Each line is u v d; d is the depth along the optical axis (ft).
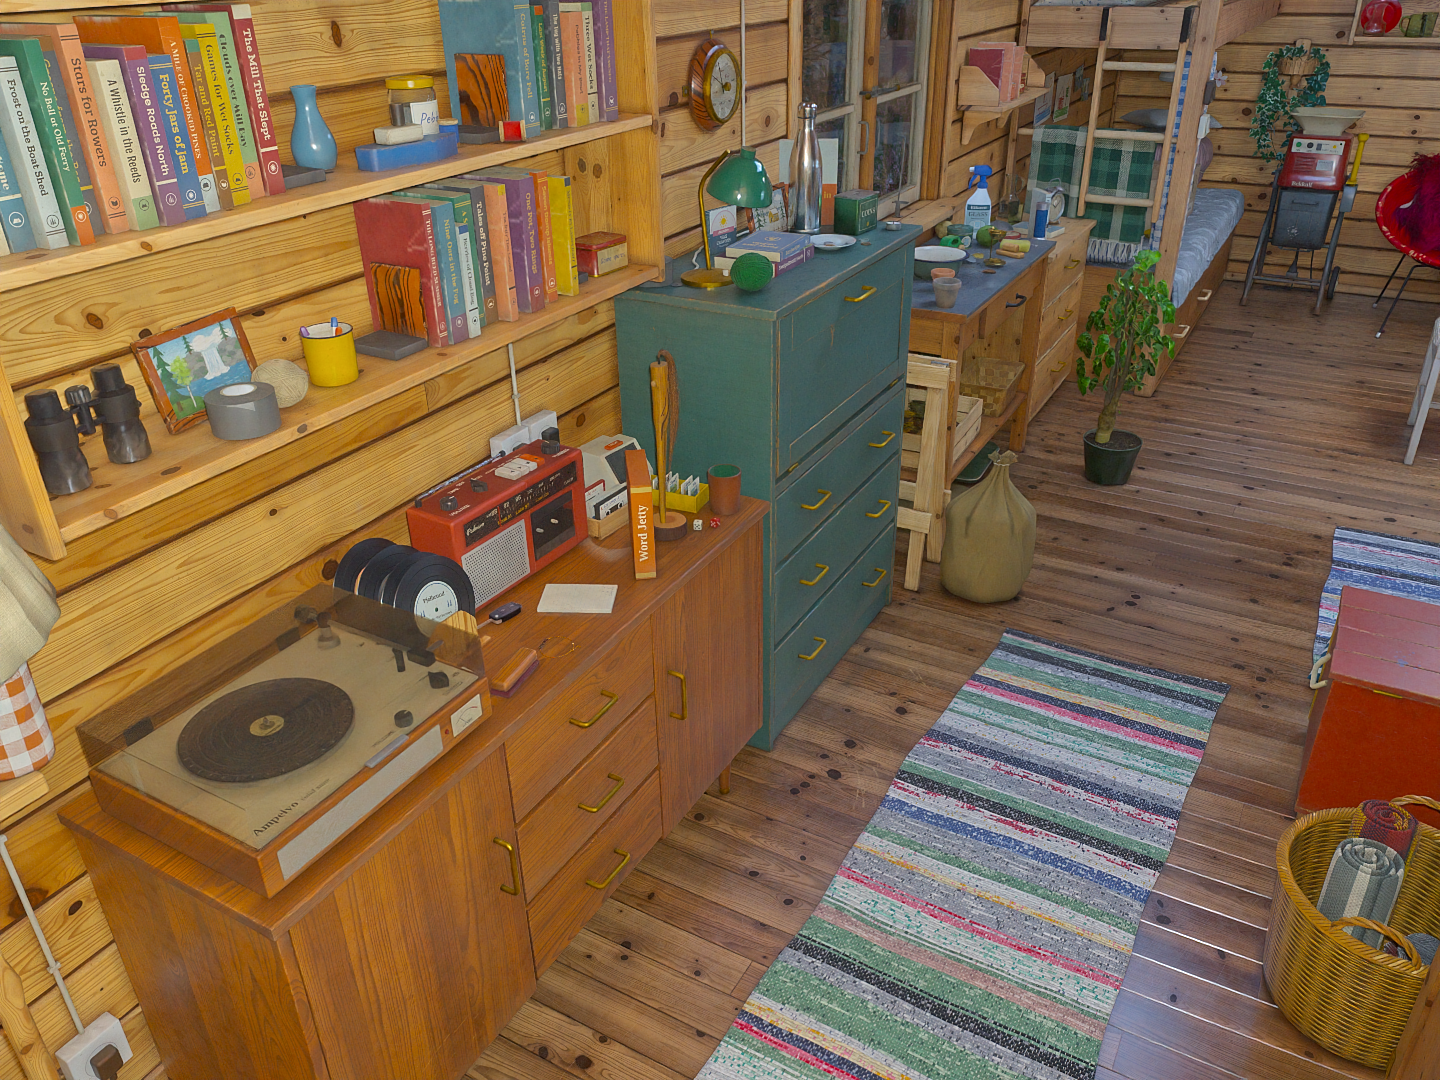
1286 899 6.482
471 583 6.248
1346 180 18.512
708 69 8.169
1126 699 9.533
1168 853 7.938
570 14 6.007
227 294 5.230
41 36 3.794
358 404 5.165
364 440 6.196
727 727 7.917
